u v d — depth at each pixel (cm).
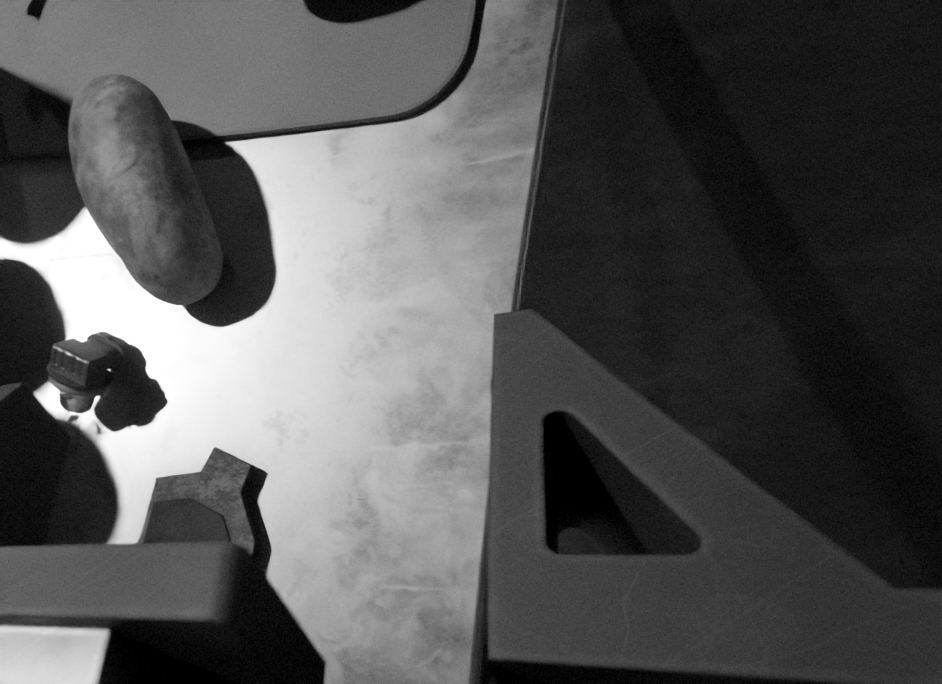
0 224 44.1
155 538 37.8
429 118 34.6
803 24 93.6
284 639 7.5
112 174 34.6
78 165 36.5
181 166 35.1
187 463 38.3
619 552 10.0
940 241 87.5
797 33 93.7
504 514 8.6
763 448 91.9
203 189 38.9
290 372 36.4
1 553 7.8
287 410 36.3
